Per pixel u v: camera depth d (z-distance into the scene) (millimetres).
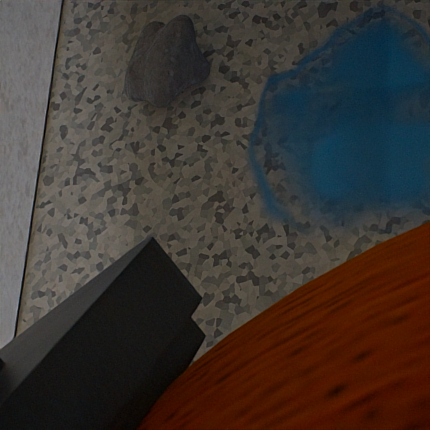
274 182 322
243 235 319
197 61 341
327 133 321
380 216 305
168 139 343
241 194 325
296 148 323
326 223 310
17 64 353
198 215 328
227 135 335
